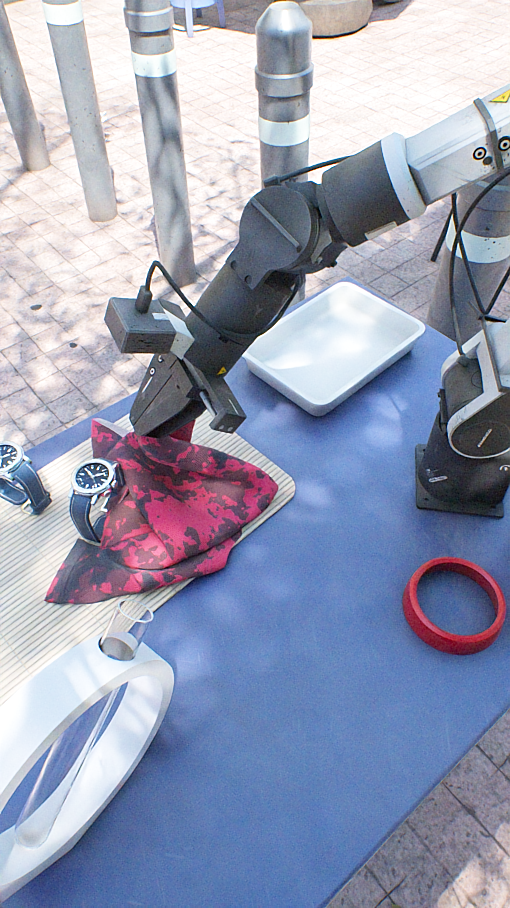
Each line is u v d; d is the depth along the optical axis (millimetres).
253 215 461
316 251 464
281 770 515
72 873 475
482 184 1046
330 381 798
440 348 837
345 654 574
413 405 772
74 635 590
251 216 462
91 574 607
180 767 518
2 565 640
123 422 762
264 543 652
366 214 439
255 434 748
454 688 553
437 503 673
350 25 3727
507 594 608
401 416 761
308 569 631
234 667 569
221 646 582
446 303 1247
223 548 640
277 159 1486
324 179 447
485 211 1078
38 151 2766
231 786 508
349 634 586
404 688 554
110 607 607
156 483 645
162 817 496
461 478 641
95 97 2218
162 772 516
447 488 658
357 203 436
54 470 717
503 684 554
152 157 1909
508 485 648
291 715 542
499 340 556
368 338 849
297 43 1310
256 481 665
